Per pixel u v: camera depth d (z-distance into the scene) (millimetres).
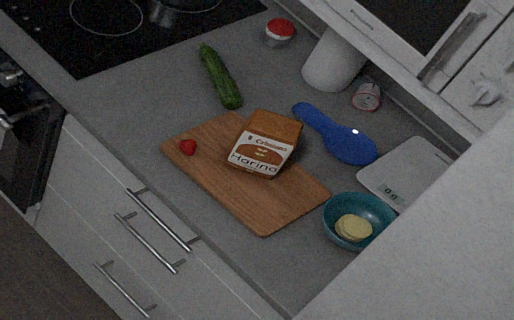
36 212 2472
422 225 1259
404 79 1511
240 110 2025
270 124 1792
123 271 2284
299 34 2215
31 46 1982
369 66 2164
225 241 1815
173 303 2183
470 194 1164
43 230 2506
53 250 2692
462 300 1286
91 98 1940
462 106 1462
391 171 2009
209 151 1915
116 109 1940
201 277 2014
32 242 2690
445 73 1451
